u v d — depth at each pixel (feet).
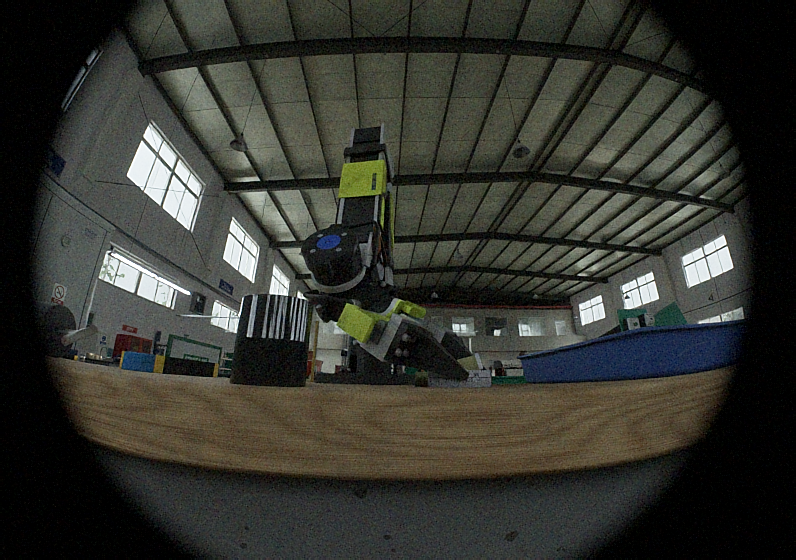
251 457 0.443
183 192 34.076
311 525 0.524
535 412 0.478
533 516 0.535
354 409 0.474
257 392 0.483
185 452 0.439
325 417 0.469
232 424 0.459
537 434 0.465
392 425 0.467
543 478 0.562
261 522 0.521
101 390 0.464
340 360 90.269
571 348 1.362
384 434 0.462
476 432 0.466
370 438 0.460
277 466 0.440
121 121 22.635
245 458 0.442
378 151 1.706
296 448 0.451
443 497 0.549
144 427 0.448
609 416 0.475
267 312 0.628
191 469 0.548
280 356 0.608
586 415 0.476
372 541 0.517
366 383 1.394
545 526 0.527
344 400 0.479
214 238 39.096
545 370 1.606
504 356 91.847
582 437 0.463
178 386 0.480
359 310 0.865
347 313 0.877
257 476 0.552
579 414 0.476
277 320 0.628
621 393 0.489
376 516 0.534
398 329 0.867
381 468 0.444
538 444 0.460
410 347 0.913
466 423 0.471
